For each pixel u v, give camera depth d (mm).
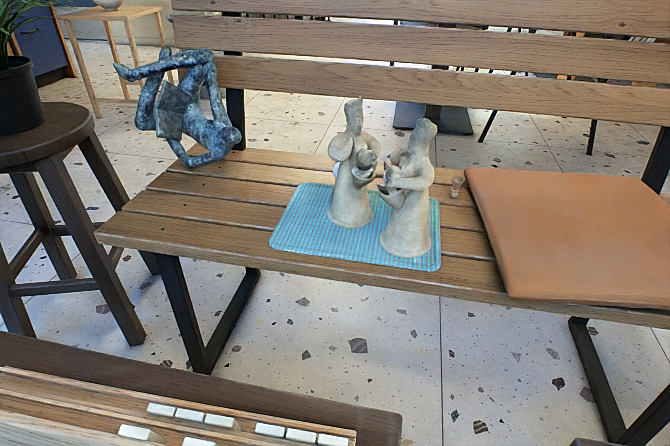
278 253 664
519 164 1909
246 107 2482
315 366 986
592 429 862
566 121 2396
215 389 440
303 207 773
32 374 427
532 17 723
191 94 863
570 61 740
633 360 1010
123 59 3436
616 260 591
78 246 852
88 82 2178
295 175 884
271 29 819
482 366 992
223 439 358
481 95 794
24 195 982
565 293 552
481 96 795
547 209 703
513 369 986
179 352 1010
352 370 978
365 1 765
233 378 954
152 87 829
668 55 705
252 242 687
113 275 923
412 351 1027
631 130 2305
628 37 1723
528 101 782
